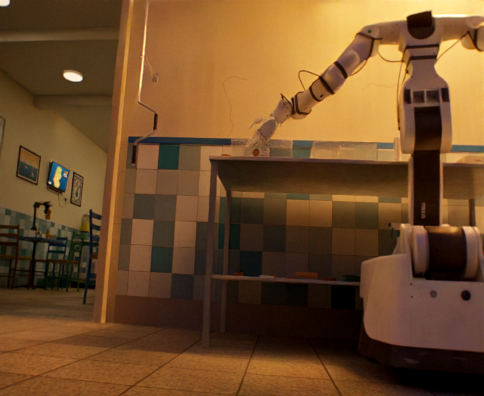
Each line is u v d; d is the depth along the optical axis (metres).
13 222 7.329
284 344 2.250
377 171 2.153
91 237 4.483
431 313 1.357
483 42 1.776
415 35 1.906
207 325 2.012
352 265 2.688
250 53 2.988
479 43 1.798
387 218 2.714
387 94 2.849
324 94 1.972
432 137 1.747
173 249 2.813
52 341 1.858
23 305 3.662
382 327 1.458
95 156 10.594
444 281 1.389
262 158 2.094
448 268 1.422
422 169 1.792
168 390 1.166
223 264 2.709
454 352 1.299
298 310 2.675
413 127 1.763
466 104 2.787
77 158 9.643
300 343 2.324
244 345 2.130
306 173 2.272
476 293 1.349
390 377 1.509
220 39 3.027
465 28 1.847
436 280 1.436
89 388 1.129
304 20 2.990
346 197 2.760
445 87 1.801
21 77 7.135
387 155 2.777
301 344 2.285
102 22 5.466
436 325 1.339
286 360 1.760
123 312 2.777
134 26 3.110
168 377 1.324
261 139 2.197
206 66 3.004
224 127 2.919
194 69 3.009
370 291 1.626
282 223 2.772
